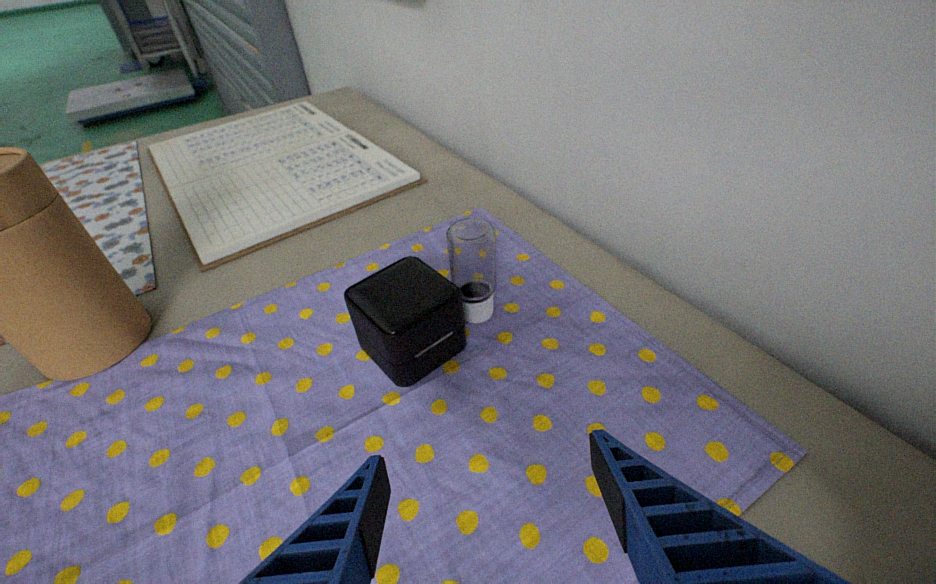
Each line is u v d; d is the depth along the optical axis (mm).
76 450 302
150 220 535
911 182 230
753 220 309
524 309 370
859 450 263
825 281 285
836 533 231
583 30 367
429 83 628
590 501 251
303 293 408
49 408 330
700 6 283
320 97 837
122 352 359
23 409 331
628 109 360
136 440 304
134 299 375
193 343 371
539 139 471
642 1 314
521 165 518
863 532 231
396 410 306
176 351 365
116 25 4392
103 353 348
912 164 227
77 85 4019
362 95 827
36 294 304
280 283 424
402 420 300
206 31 2317
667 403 294
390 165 569
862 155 243
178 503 269
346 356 347
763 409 287
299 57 1165
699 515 115
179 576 239
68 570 245
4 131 3197
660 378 309
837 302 284
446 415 300
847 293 277
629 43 336
